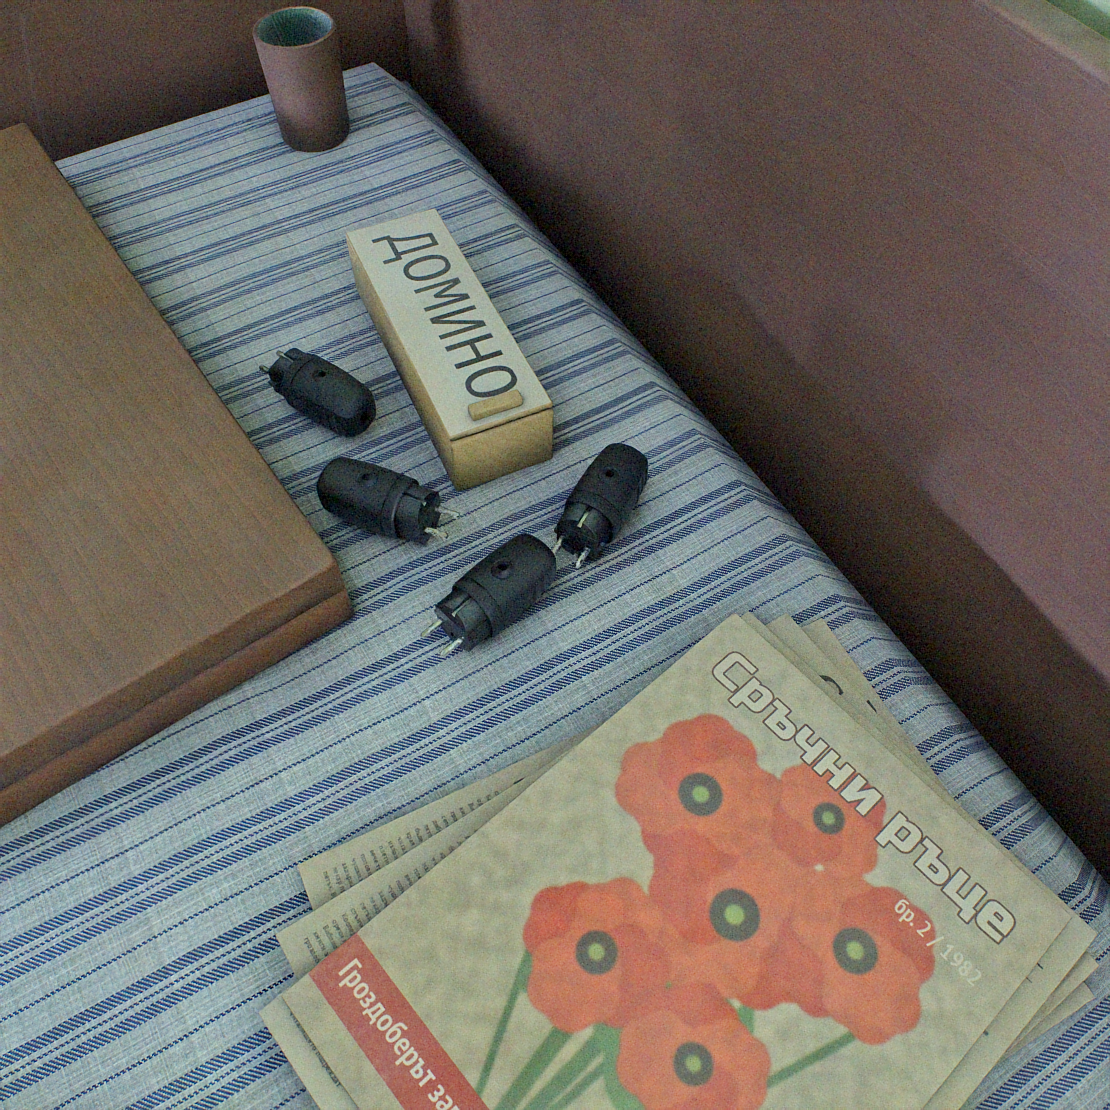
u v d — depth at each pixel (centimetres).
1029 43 32.3
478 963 37.7
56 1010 38.9
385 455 55.3
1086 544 40.1
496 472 53.9
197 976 39.8
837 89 41.3
